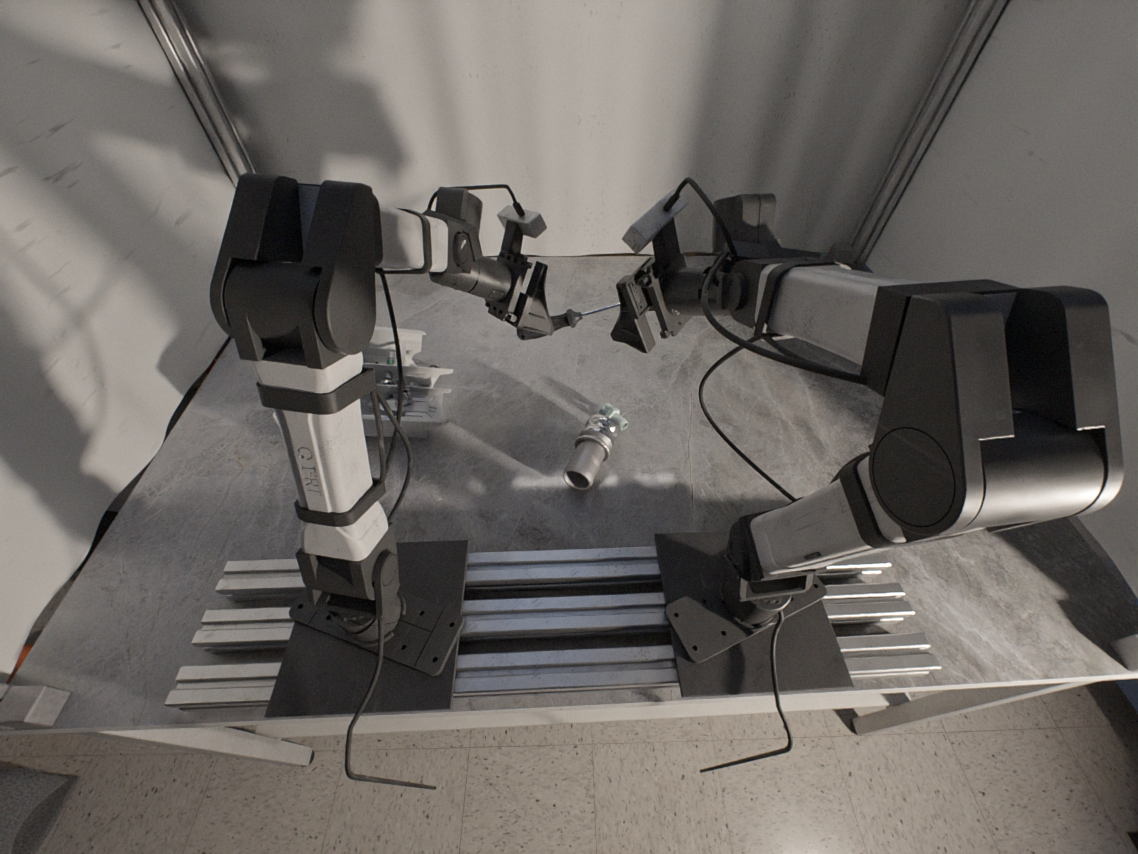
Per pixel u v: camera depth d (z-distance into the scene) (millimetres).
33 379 576
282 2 776
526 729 1166
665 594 575
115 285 698
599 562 613
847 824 1060
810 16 827
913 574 646
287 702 492
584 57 859
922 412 237
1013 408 267
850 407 847
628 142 977
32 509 577
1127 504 646
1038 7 740
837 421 825
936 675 564
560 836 1037
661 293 554
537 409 829
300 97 877
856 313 306
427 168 994
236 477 725
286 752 1007
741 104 926
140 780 1083
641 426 808
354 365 374
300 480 395
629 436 793
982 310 220
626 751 1141
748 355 933
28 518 570
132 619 586
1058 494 225
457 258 548
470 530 676
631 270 1122
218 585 576
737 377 892
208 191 893
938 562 658
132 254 722
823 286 336
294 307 316
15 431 566
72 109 635
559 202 1056
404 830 1038
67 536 616
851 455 777
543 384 869
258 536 662
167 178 802
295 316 318
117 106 708
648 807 1073
